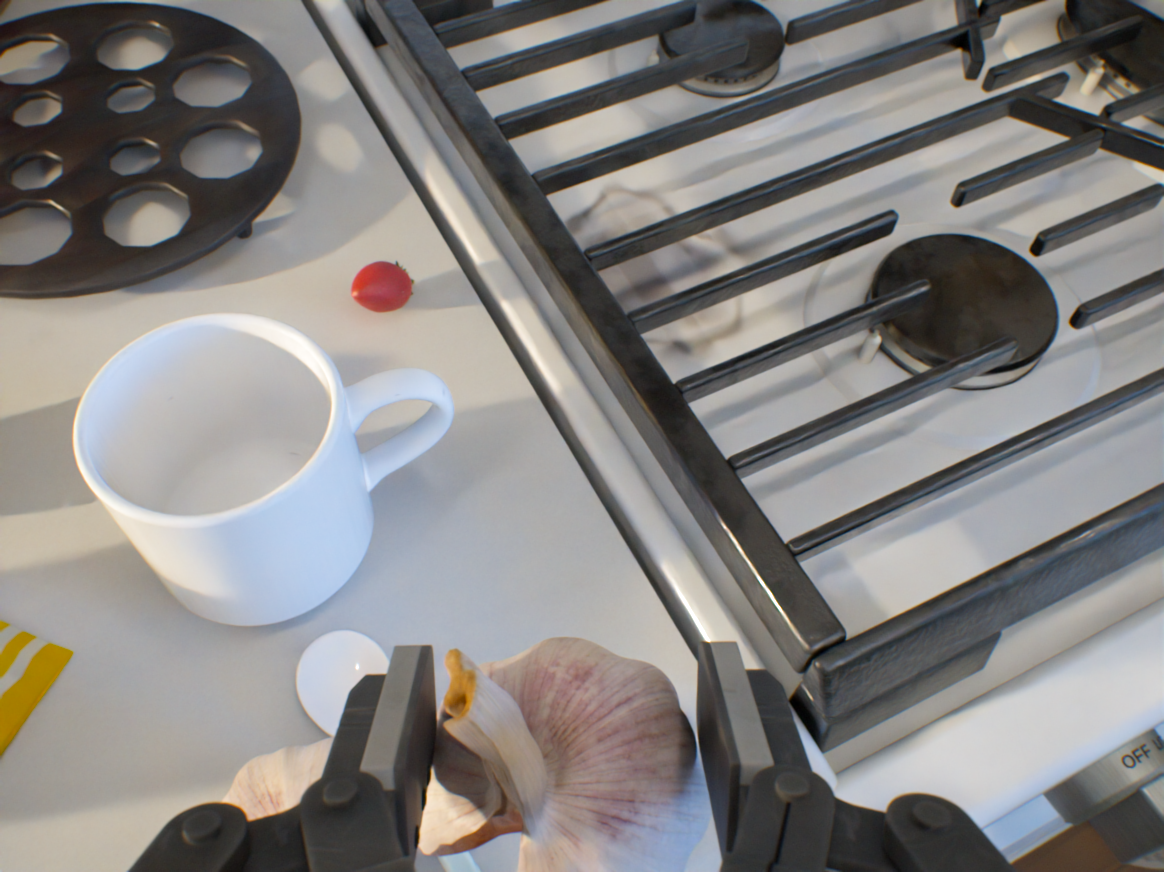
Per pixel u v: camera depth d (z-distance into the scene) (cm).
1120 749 38.6
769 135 54.6
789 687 38.3
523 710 19.1
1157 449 44.4
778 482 43.1
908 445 44.2
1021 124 55.4
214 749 35.1
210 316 34.1
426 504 40.3
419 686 18.0
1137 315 48.4
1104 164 53.9
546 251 43.6
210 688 36.2
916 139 48.2
